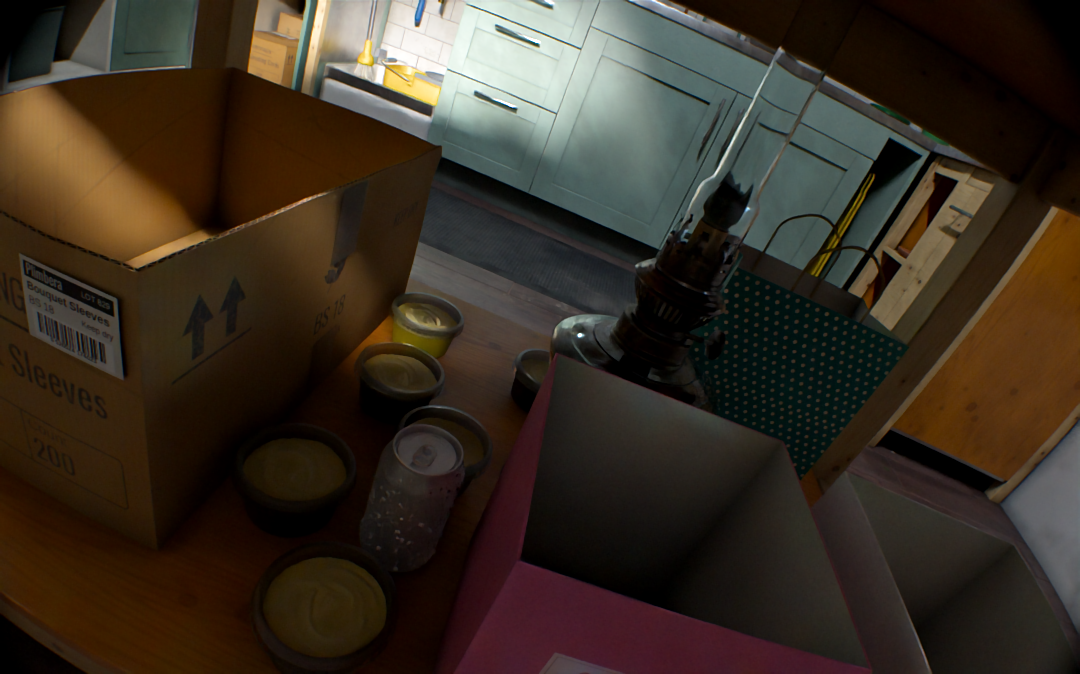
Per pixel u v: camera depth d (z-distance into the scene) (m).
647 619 0.240
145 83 0.543
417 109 2.099
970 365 1.452
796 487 0.368
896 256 1.826
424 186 0.679
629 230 2.114
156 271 0.271
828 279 2.178
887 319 1.716
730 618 0.382
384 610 0.375
